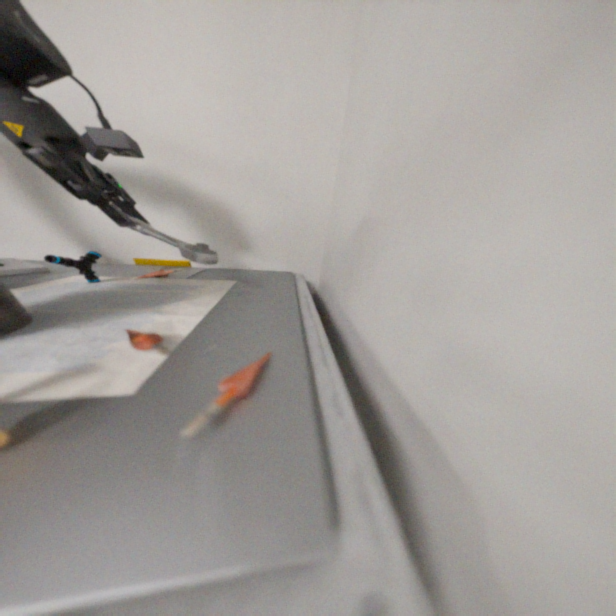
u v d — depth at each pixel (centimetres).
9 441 9.2
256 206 47.2
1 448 8.9
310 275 62.2
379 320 22.7
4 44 17.3
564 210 7.7
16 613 5.3
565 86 7.8
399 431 18.4
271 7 29.3
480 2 11.3
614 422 6.5
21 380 12.5
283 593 6.4
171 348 16.8
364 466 10.1
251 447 9.7
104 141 23.5
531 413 8.7
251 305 27.7
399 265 18.9
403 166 18.6
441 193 13.9
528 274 8.9
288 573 6.8
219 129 37.5
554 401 7.9
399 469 18.3
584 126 7.3
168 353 14.7
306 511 7.7
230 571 6.2
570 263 7.6
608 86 6.7
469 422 11.5
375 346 23.6
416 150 16.7
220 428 10.5
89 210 44.1
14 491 7.6
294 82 34.5
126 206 31.4
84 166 24.3
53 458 8.7
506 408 9.6
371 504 8.7
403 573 7.0
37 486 7.8
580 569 7.2
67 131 22.5
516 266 9.3
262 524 7.2
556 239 8.0
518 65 9.4
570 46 7.7
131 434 9.9
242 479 8.5
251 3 28.9
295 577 6.7
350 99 34.9
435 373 14.2
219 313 24.4
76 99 33.2
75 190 23.7
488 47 10.8
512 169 9.6
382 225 22.4
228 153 40.0
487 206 10.7
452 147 13.1
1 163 37.5
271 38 31.1
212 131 37.6
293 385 13.9
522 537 8.9
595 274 6.9
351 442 11.2
